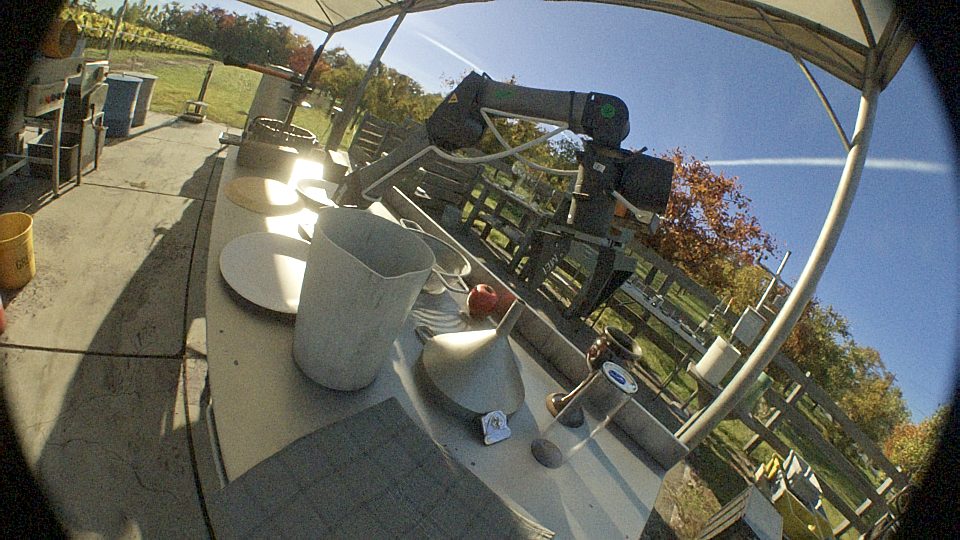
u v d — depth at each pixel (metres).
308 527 0.164
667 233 6.812
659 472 0.417
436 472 0.284
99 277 0.726
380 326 0.292
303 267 0.489
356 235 0.364
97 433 0.356
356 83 22.588
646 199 0.357
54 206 0.629
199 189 1.907
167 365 0.768
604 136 0.365
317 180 0.875
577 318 3.769
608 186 0.363
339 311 0.268
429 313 0.578
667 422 2.353
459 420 0.374
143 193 1.374
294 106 1.284
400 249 0.378
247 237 0.438
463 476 0.293
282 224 0.571
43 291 0.405
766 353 0.540
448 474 0.287
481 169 5.166
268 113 2.449
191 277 1.207
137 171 1.486
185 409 0.701
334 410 0.292
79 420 0.321
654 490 0.369
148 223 1.228
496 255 4.479
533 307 3.383
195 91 4.970
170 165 1.891
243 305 0.337
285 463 0.204
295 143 1.275
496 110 0.434
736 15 0.587
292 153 0.820
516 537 0.238
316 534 0.162
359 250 0.376
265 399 0.251
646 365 3.364
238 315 0.318
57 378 0.319
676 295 15.808
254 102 2.364
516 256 3.938
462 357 0.406
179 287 1.100
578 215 0.397
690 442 0.639
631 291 2.891
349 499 0.206
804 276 0.491
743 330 2.220
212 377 0.226
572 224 0.397
